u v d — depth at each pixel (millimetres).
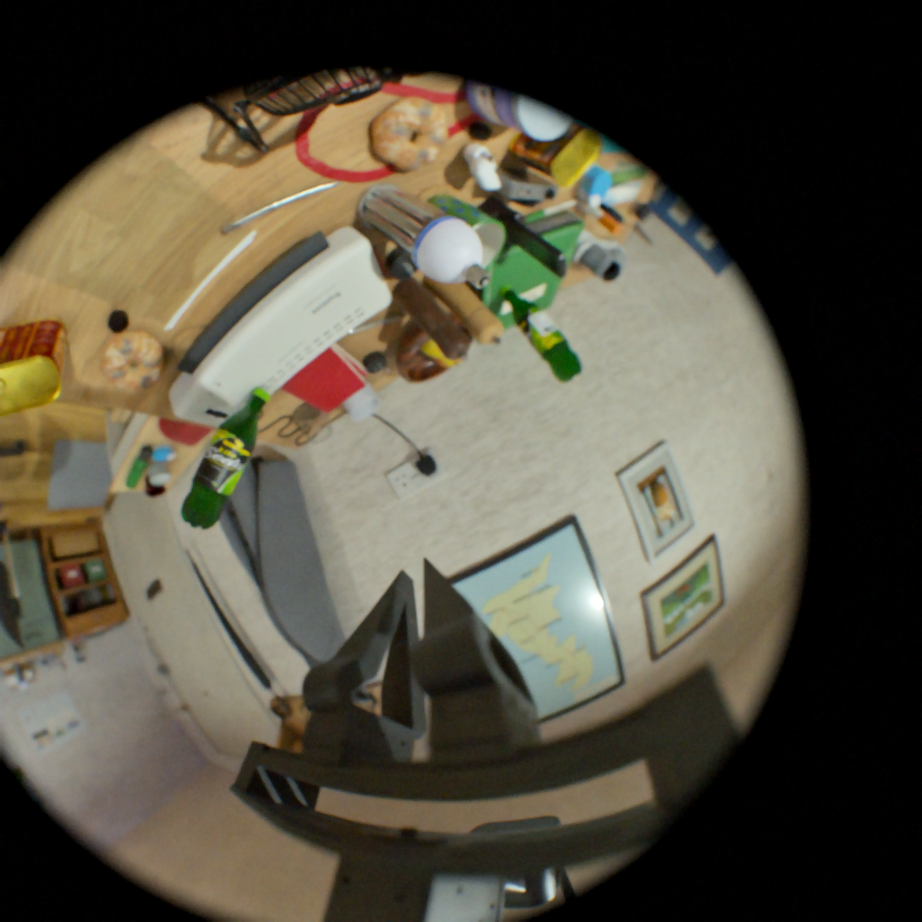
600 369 471
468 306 305
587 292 443
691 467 385
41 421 544
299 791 65
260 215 141
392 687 95
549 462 548
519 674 67
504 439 582
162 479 831
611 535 499
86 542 1266
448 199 169
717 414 317
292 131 67
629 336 418
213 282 199
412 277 322
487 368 578
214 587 962
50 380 112
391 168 132
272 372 324
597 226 218
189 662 1123
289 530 661
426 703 691
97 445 904
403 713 84
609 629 488
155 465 766
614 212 135
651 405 424
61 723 599
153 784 850
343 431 721
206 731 1207
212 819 705
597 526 512
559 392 521
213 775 1165
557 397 525
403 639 105
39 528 940
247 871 362
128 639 1439
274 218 159
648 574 456
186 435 766
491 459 596
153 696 1351
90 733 744
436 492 648
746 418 248
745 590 271
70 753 516
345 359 414
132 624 1393
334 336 315
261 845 538
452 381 612
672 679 392
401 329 447
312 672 79
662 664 417
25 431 498
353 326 312
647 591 450
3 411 83
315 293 232
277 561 624
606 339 450
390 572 703
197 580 1002
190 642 1088
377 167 129
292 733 869
